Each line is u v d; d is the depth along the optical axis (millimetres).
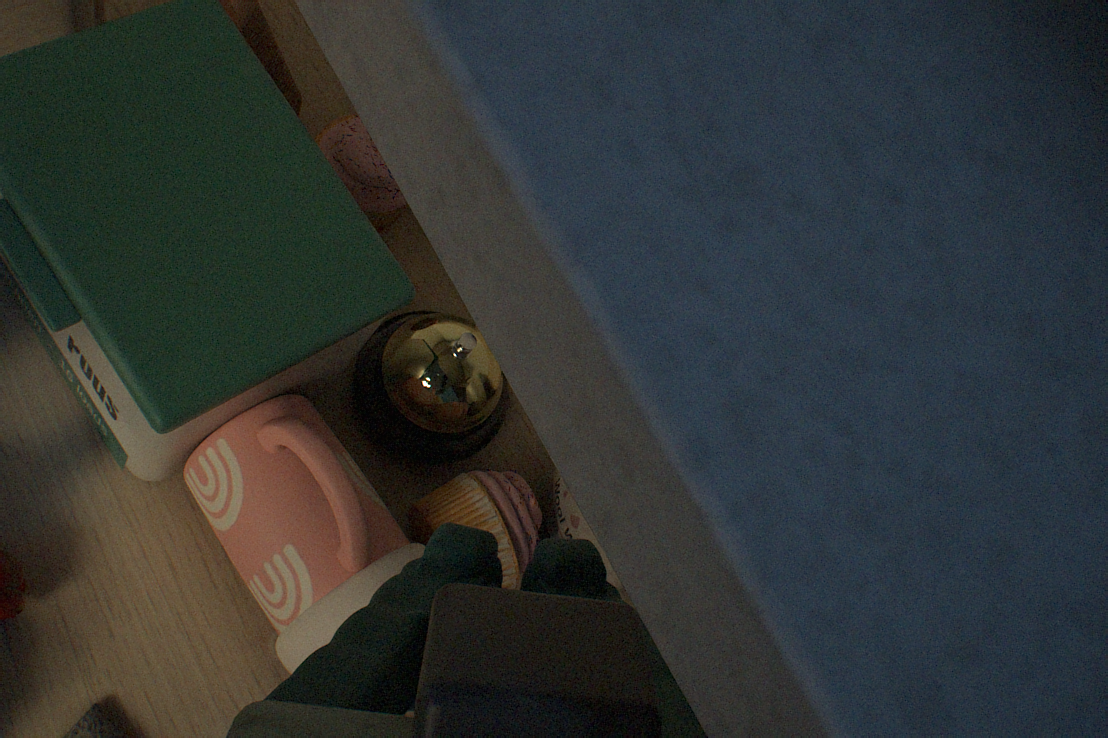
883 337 119
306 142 536
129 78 516
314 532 514
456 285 127
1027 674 110
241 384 483
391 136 126
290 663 515
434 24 114
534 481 642
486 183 114
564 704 152
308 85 686
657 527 112
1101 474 123
